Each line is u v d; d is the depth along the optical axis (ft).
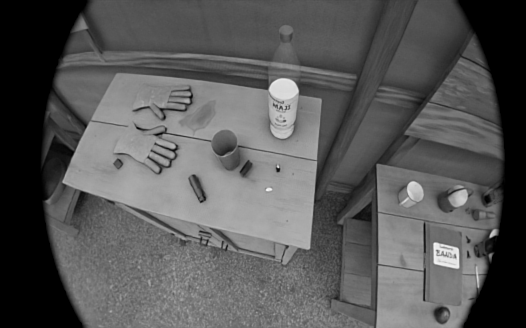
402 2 1.629
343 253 4.824
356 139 3.856
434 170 4.145
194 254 5.431
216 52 2.902
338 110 3.324
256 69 2.850
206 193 2.058
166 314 4.857
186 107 2.443
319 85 2.862
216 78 3.348
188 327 4.757
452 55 2.130
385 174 3.254
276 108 1.887
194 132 2.335
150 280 5.162
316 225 5.694
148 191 2.070
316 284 5.130
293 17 2.294
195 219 1.959
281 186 2.078
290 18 2.311
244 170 2.072
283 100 1.779
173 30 2.721
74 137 6.381
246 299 5.017
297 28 2.392
